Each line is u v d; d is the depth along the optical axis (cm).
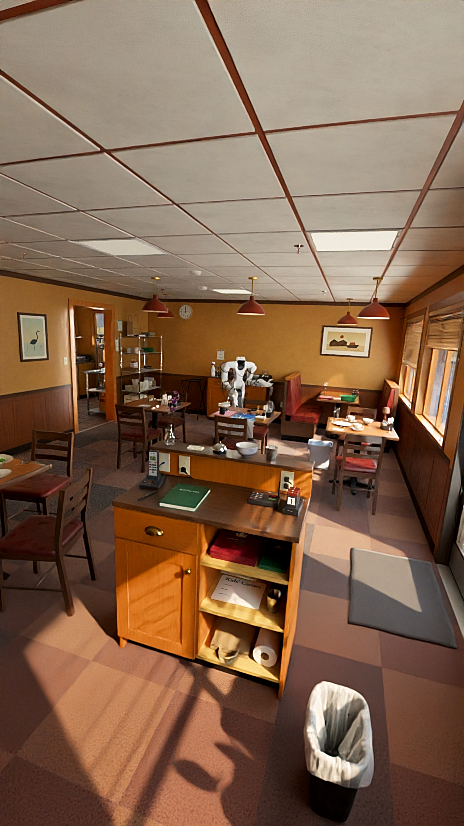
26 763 148.9
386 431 419.2
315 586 266.9
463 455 278.7
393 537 338.3
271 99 105.4
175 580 185.5
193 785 144.6
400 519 373.2
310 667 200.4
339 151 133.3
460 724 172.2
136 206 205.5
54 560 220.9
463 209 184.1
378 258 305.9
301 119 114.6
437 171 145.6
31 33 84.1
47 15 78.9
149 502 187.3
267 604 185.3
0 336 469.7
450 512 289.3
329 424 440.8
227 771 149.9
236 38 83.6
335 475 422.2
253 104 108.2
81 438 597.5
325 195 177.2
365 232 233.5
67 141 134.2
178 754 155.4
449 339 340.0
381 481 472.2
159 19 79.2
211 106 110.1
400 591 264.0
